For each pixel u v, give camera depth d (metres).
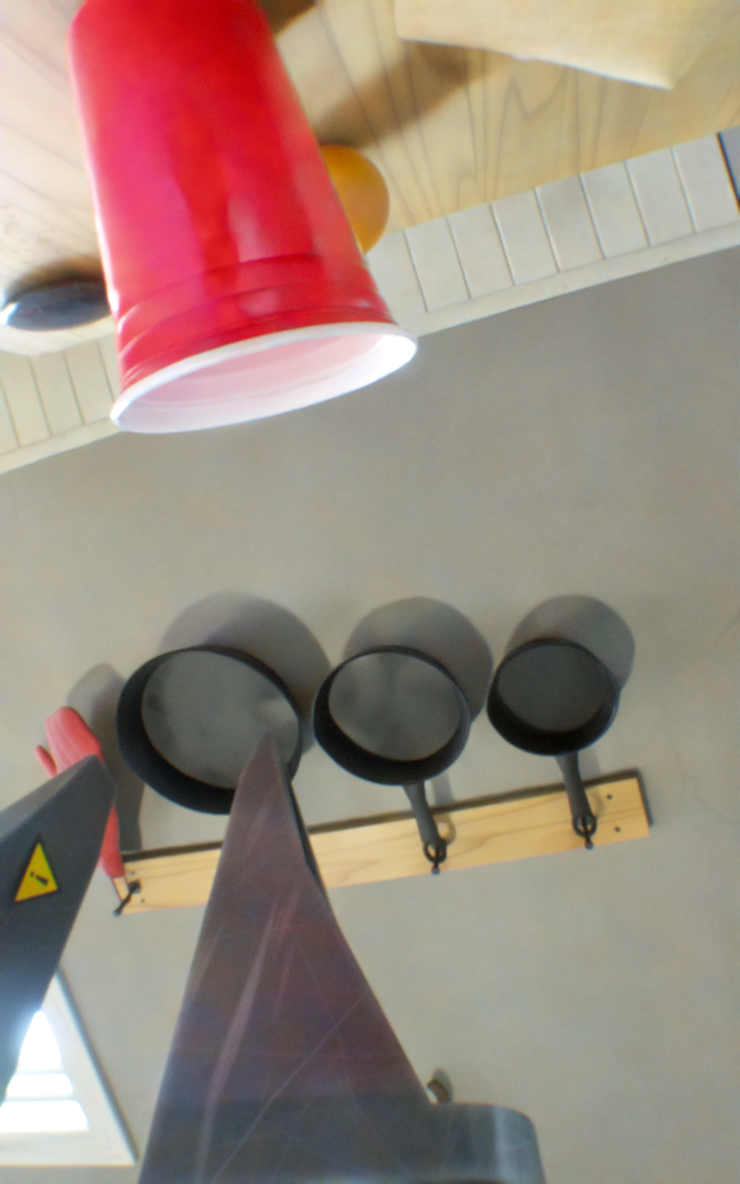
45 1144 1.199
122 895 1.078
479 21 0.166
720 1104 0.972
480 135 0.321
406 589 0.954
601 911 0.965
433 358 0.908
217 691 0.970
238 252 0.177
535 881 0.976
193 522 0.996
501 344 0.891
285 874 0.081
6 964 0.099
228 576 0.997
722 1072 0.965
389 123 0.292
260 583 0.990
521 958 0.996
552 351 0.881
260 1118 0.050
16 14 0.182
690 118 0.352
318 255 0.185
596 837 0.931
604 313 0.863
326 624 0.981
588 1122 1.013
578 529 0.904
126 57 0.178
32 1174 1.234
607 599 0.909
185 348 0.176
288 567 0.980
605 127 0.342
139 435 0.994
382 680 0.929
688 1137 0.988
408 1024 1.043
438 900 1.006
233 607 1.002
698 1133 0.984
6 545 1.056
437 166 0.343
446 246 0.886
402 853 0.983
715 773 0.912
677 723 0.913
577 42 0.168
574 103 0.311
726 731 0.903
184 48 0.178
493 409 0.903
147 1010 1.127
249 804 0.100
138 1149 1.176
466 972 1.014
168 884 1.060
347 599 0.971
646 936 0.958
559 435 0.893
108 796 0.130
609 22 0.164
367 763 0.950
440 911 1.008
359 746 0.960
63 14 0.187
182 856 1.048
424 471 0.929
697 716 0.907
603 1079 0.999
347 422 0.939
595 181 0.844
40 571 1.051
